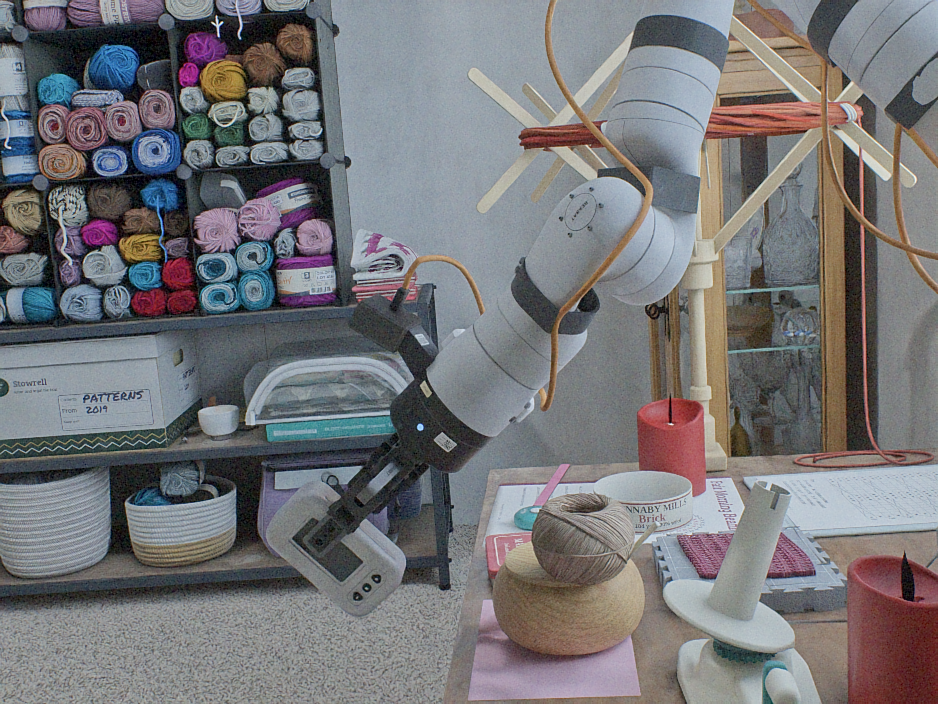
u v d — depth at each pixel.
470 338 0.744
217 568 2.289
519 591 0.801
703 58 0.718
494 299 2.577
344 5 2.456
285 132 2.200
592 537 0.758
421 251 2.556
